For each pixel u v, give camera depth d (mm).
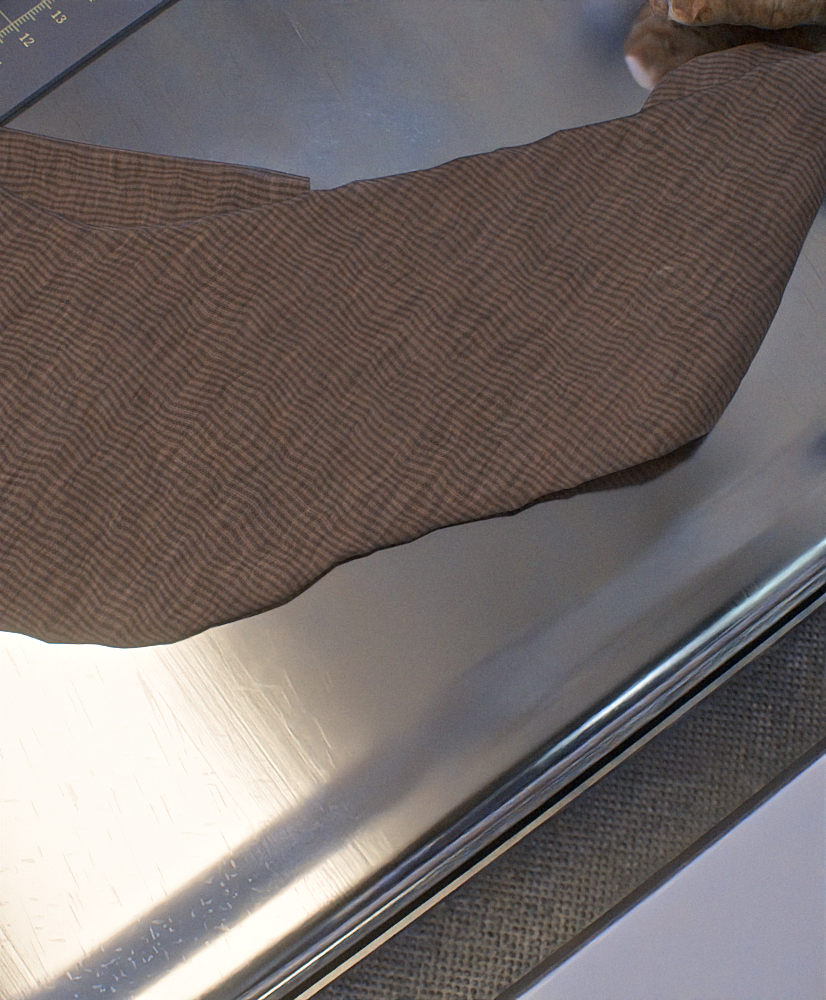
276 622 354
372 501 359
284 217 376
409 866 335
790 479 367
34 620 348
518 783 342
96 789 341
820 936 336
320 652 352
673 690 352
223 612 351
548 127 394
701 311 365
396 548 360
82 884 334
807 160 374
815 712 532
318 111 392
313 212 377
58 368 361
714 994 332
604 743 347
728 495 367
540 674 350
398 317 373
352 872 334
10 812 338
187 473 356
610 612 356
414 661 353
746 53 399
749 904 338
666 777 523
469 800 339
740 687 533
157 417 358
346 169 387
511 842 383
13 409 358
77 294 367
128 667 349
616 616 355
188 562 352
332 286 373
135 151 383
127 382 359
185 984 325
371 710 349
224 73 393
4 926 331
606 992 331
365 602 356
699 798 522
